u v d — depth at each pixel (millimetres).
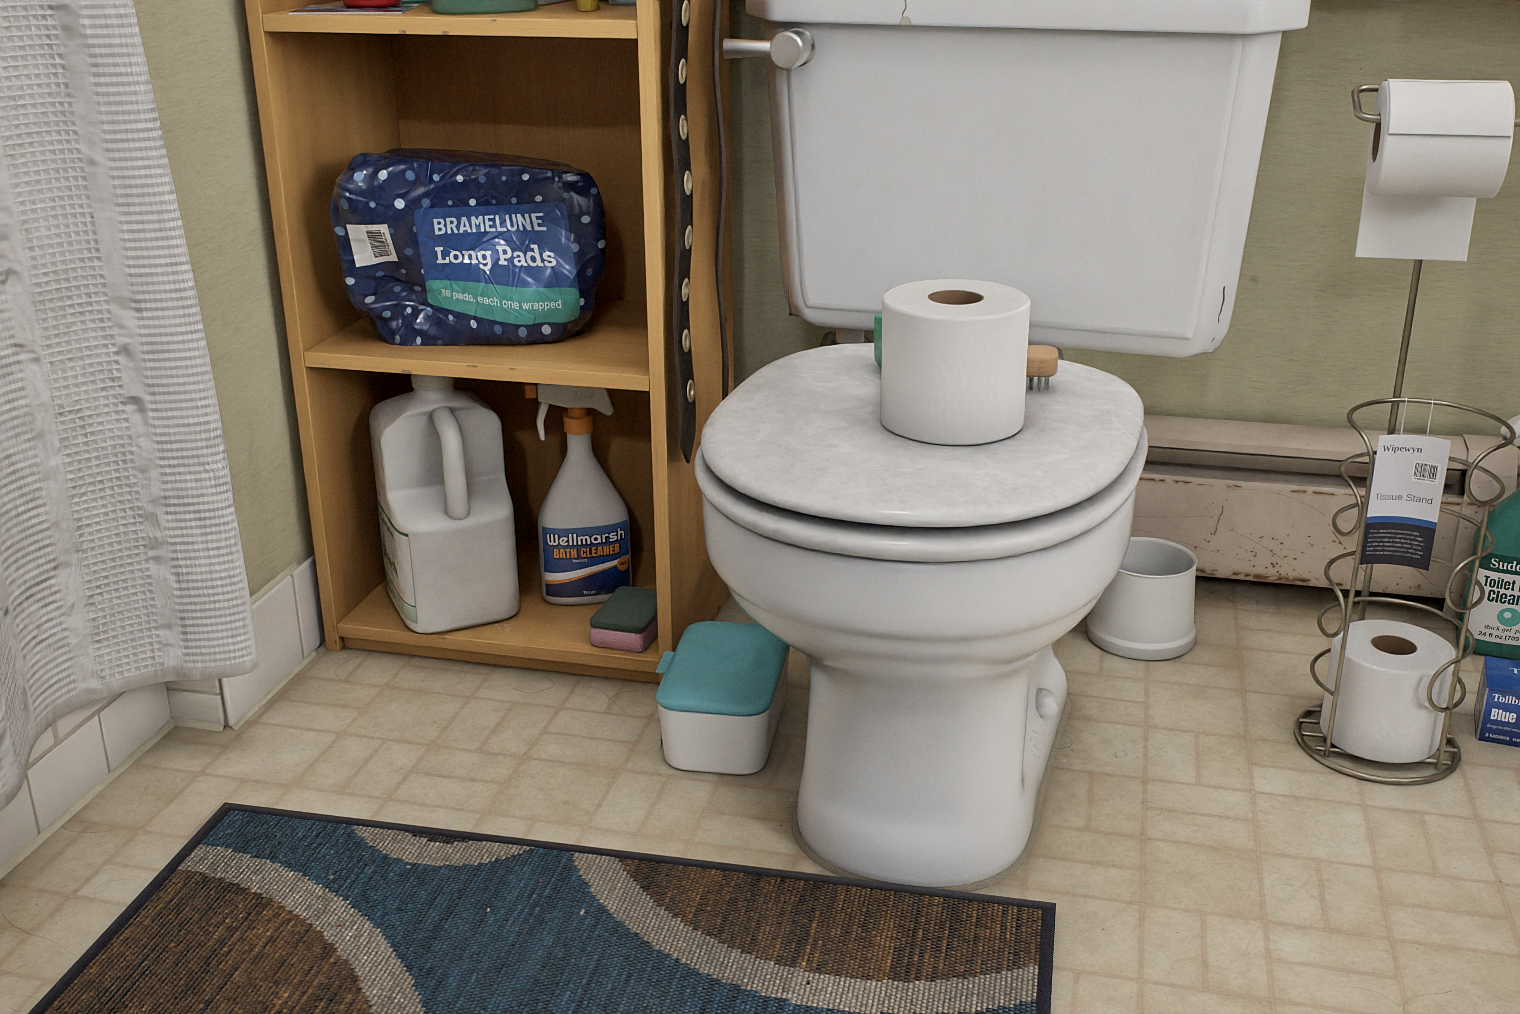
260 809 1468
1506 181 1701
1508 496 1709
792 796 1502
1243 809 1477
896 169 1508
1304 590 1914
